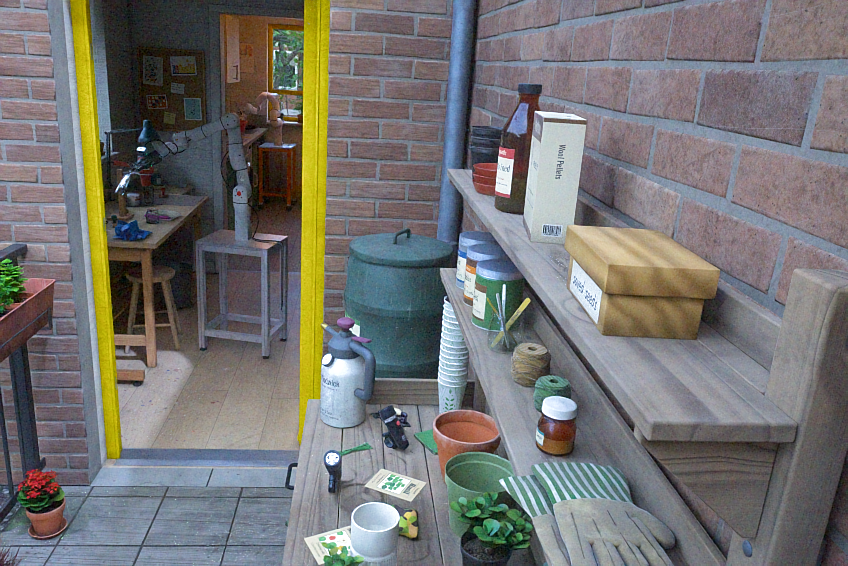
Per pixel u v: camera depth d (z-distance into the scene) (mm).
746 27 742
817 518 562
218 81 5410
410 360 2403
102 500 2856
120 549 2583
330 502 1484
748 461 562
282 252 4386
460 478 1465
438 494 1537
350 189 2656
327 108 2759
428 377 2464
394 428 1677
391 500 1504
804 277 538
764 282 696
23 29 2400
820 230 615
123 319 4755
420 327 2379
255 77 8604
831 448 543
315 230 2899
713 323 726
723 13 790
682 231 872
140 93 5389
